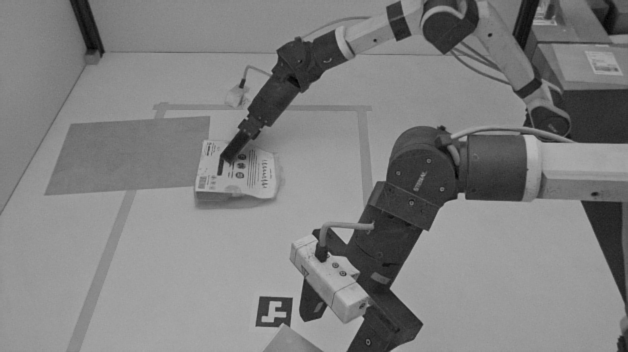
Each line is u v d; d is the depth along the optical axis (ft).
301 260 1.620
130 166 3.386
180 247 2.941
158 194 3.220
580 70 6.257
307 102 3.859
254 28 4.157
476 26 2.657
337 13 4.055
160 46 4.284
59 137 3.584
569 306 2.687
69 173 3.341
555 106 3.028
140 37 4.227
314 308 1.880
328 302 1.554
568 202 3.184
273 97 3.078
